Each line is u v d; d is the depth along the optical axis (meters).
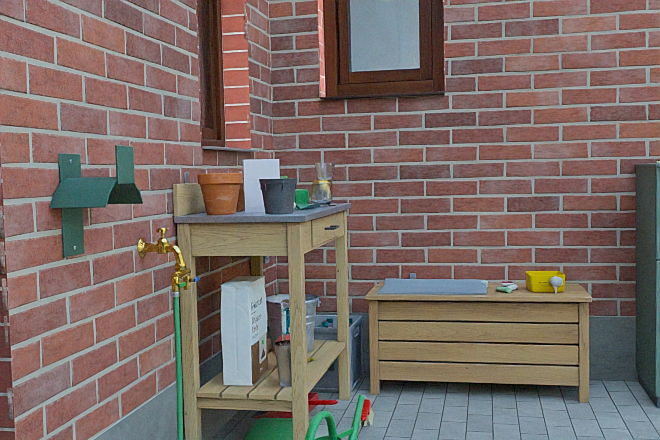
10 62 1.682
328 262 3.740
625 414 3.024
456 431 2.876
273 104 3.743
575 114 3.459
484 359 3.262
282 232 2.491
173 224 2.552
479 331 3.258
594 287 3.491
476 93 3.544
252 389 2.614
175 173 2.569
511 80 3.505
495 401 3.234
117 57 2.174
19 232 1.708
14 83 1.695
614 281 3.474
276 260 3.796
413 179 3.630
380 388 3.470
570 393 3.322
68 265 1.910
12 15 1.691
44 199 1.812
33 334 1.759
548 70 3.471
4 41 1.665
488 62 3.521
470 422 2.974
